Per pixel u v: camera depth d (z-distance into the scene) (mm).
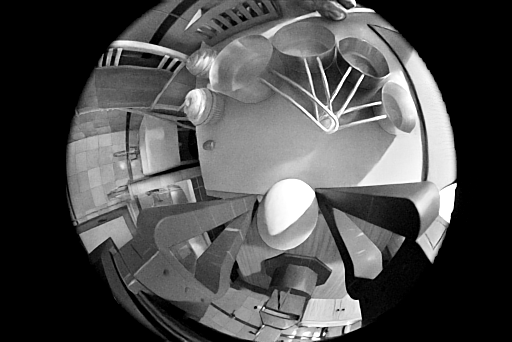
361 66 64
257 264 313
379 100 57
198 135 200
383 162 83
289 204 62
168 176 724
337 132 104
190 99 118
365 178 97
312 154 122
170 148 844
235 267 1300
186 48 245
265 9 71
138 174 860
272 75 92
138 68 139
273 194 70
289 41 89
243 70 132
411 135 52
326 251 202
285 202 63
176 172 792
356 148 97
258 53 109
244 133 154
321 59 69
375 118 61
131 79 161
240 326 444
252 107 141
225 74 125
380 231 136
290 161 135
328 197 58
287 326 81
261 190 160
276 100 126
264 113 136
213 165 194
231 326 428
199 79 177
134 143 796
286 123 127
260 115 139
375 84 57
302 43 86
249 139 153
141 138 814
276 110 129
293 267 229
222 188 195
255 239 286
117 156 566
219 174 191
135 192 467
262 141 145
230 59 110
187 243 1343
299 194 64
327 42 66
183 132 1452
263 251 285
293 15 66
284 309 130
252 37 75
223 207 50
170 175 741
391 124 55
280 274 222
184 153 1486
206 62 121
